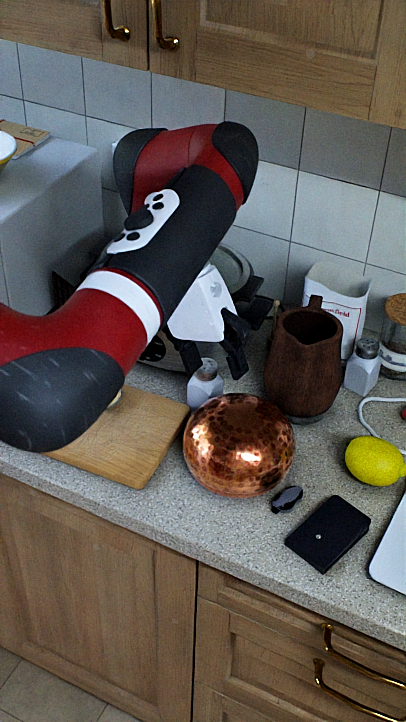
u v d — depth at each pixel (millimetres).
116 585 1428
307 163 1417
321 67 967
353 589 1122
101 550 1378
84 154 1508
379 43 921
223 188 872
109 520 1242
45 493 1349
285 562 1153
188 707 1587
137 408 1354
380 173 1365
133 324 752
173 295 796
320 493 1250
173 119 1490
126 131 1554
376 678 1140
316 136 1379
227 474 1201
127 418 1336
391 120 966
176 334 1149
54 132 1637
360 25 922
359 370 1389
